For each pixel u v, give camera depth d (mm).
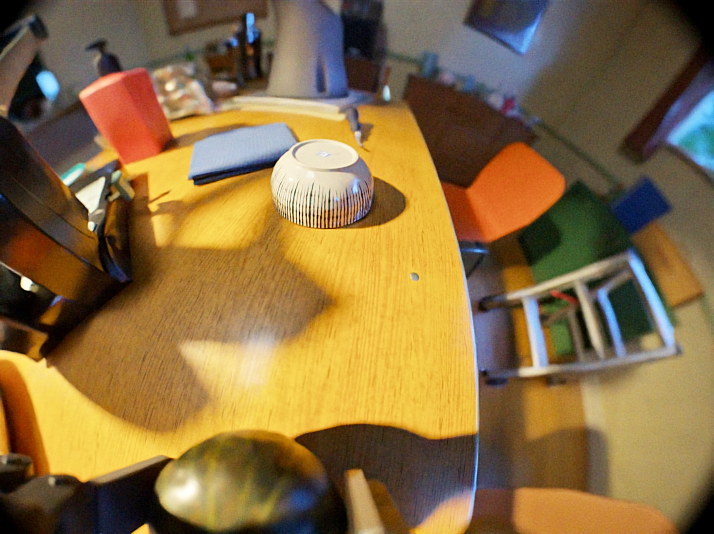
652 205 370
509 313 995
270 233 138
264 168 185
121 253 90
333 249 140
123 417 53
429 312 125
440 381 101
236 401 78
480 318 943
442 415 90
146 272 102
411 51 1013
